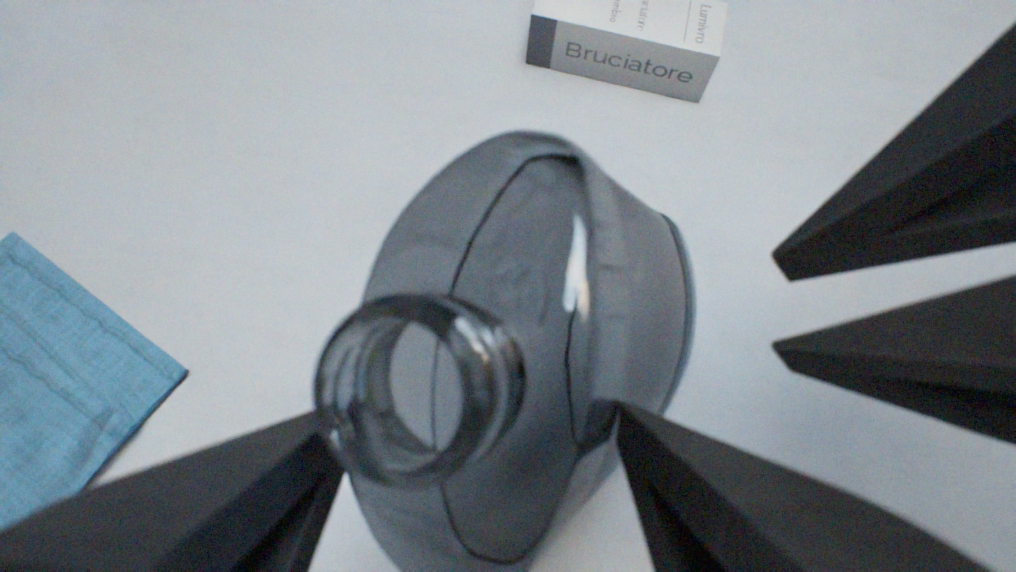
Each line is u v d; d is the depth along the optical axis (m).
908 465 0.356
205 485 0.091
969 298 0.106
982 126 0.117
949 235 0.137
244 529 0.092
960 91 0.123
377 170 0.403
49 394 0.336
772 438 0.357
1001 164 0.121
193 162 0.396
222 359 0.353
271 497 0.100
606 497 0.339
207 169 0.395
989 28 0.482
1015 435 0.115
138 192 0.387
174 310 0.361
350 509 0.329
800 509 0.089
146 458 0.331
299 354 0.357
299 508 0.119
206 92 0.416
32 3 0.433
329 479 0.127
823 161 0.427
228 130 0.406
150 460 0.331
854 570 0.073
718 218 0.406
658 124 0.430
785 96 0.445
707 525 0.099
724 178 0.417
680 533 0.118
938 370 0.108
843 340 0.122
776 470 0.103
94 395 0.338
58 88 0.410
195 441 0.336
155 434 0.336
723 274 0.392
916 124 0.129
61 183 0.385
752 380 0.368
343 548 0.322
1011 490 0.355
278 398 0.347
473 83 0.432
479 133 0.418
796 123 0.438
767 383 0.368
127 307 0.360
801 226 0.143
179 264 0.371
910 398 0.124
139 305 0.361
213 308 0.363
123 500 0.085
